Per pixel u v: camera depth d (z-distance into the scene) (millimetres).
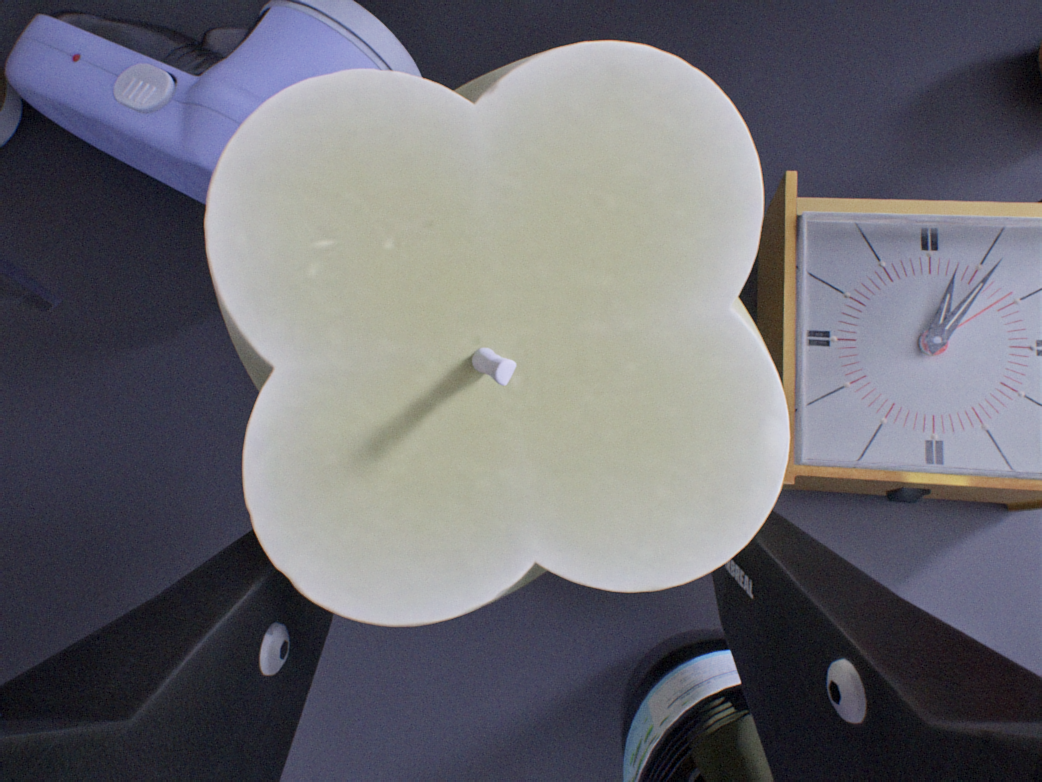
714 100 94
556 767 294
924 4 337
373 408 94
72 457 337
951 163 323
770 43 341
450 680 304
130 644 81
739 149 94
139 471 333
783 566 96
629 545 96
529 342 94
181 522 327
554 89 93
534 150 93
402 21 361
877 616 85
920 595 292
